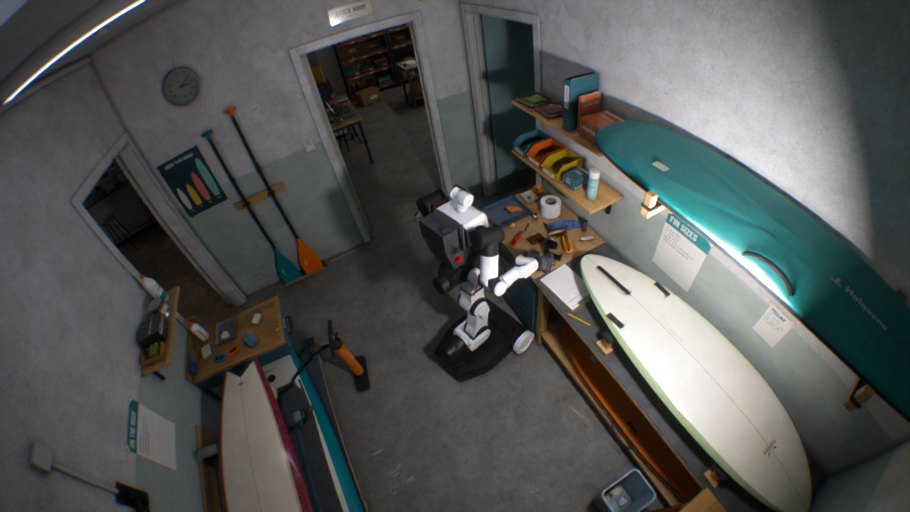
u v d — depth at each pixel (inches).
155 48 69.55
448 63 118.14
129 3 28.13
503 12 86.45
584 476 79.12
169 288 149.08
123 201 172.89
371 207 169.48
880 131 23.66
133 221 184.10
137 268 165.92
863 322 24.72
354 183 186.99
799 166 37.39
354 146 218.48
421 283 132.41
